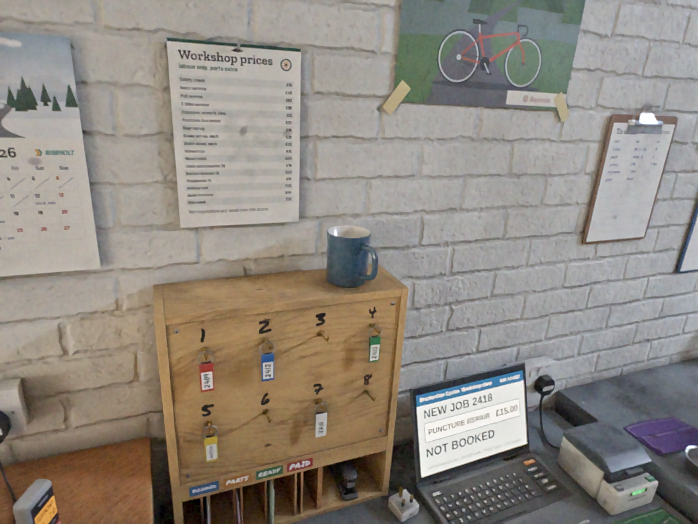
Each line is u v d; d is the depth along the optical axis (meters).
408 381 1.157
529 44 0.960
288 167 0.853
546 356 1.306
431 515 1.012
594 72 1.052
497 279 1.154
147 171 0.779
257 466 0.897
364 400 0.942
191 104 0.760
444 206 1.024
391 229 0.994
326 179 0.900
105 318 0.834
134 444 0.914
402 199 0.978
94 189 0.759
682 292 1.461
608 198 1.188
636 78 1.102
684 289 1.459
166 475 0.989
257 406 0.852
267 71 0.786
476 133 0.992
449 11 0.875
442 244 1.057
